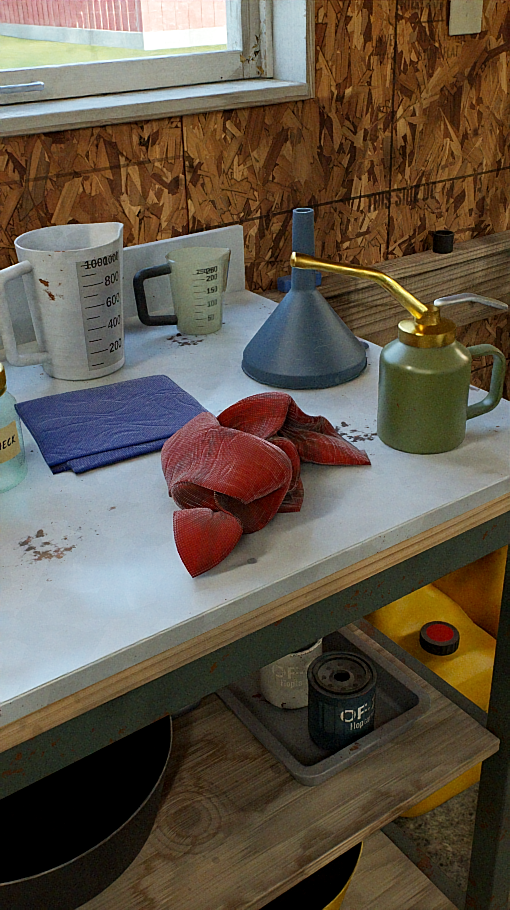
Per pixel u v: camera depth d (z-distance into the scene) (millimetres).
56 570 691
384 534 725
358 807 965
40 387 1000
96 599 658
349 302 1570
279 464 706
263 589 667
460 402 821
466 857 1466
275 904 1237
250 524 720
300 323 975
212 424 744
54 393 985
